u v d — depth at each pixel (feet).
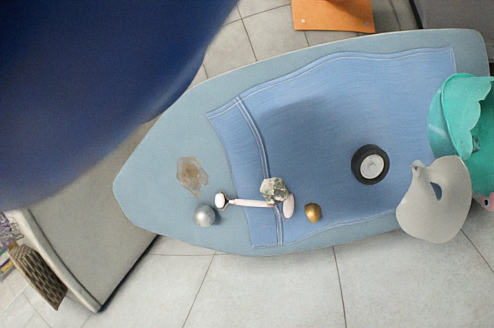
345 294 0.906
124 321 1.036
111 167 1.769
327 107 0.940
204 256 1.654
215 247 1.426
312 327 0.789
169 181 1.288
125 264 1.582
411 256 0.903
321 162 1.045
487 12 0.721
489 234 0.598
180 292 1.291
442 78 0.718
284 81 0.936
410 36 0.705
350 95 0.894
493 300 0.273
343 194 1.082
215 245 1.417
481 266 0.493
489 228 0.628
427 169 0.789
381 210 1.063
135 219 1.513
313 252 1.327
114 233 1.593
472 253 0.609
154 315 1.092
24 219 0.804
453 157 0.554
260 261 1.420
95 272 1.246
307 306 0.931
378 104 0.876
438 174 0.717
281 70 0.929
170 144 1.189
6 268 1.677
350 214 1.113
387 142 0.929
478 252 0.578
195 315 1.061
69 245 1.114
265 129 1.042
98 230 1.434
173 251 1.832
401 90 0.817
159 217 1.434
